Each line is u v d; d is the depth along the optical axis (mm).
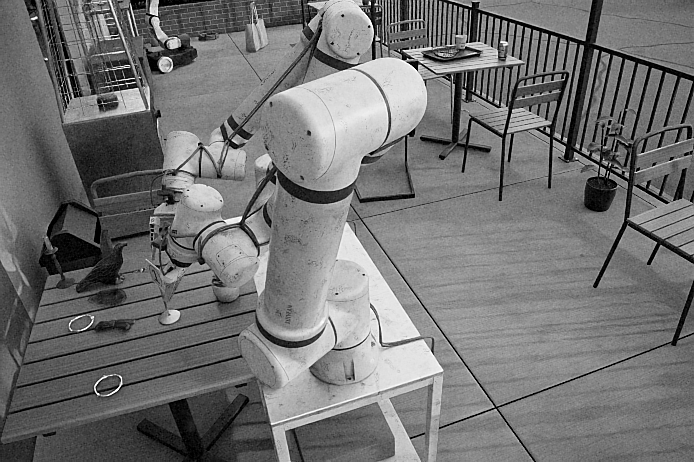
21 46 3044
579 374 2183
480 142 4245
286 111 696
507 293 2648
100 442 2004
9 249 2212
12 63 2805
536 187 3568
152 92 5536
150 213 2183
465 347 2349
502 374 2205
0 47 2655
